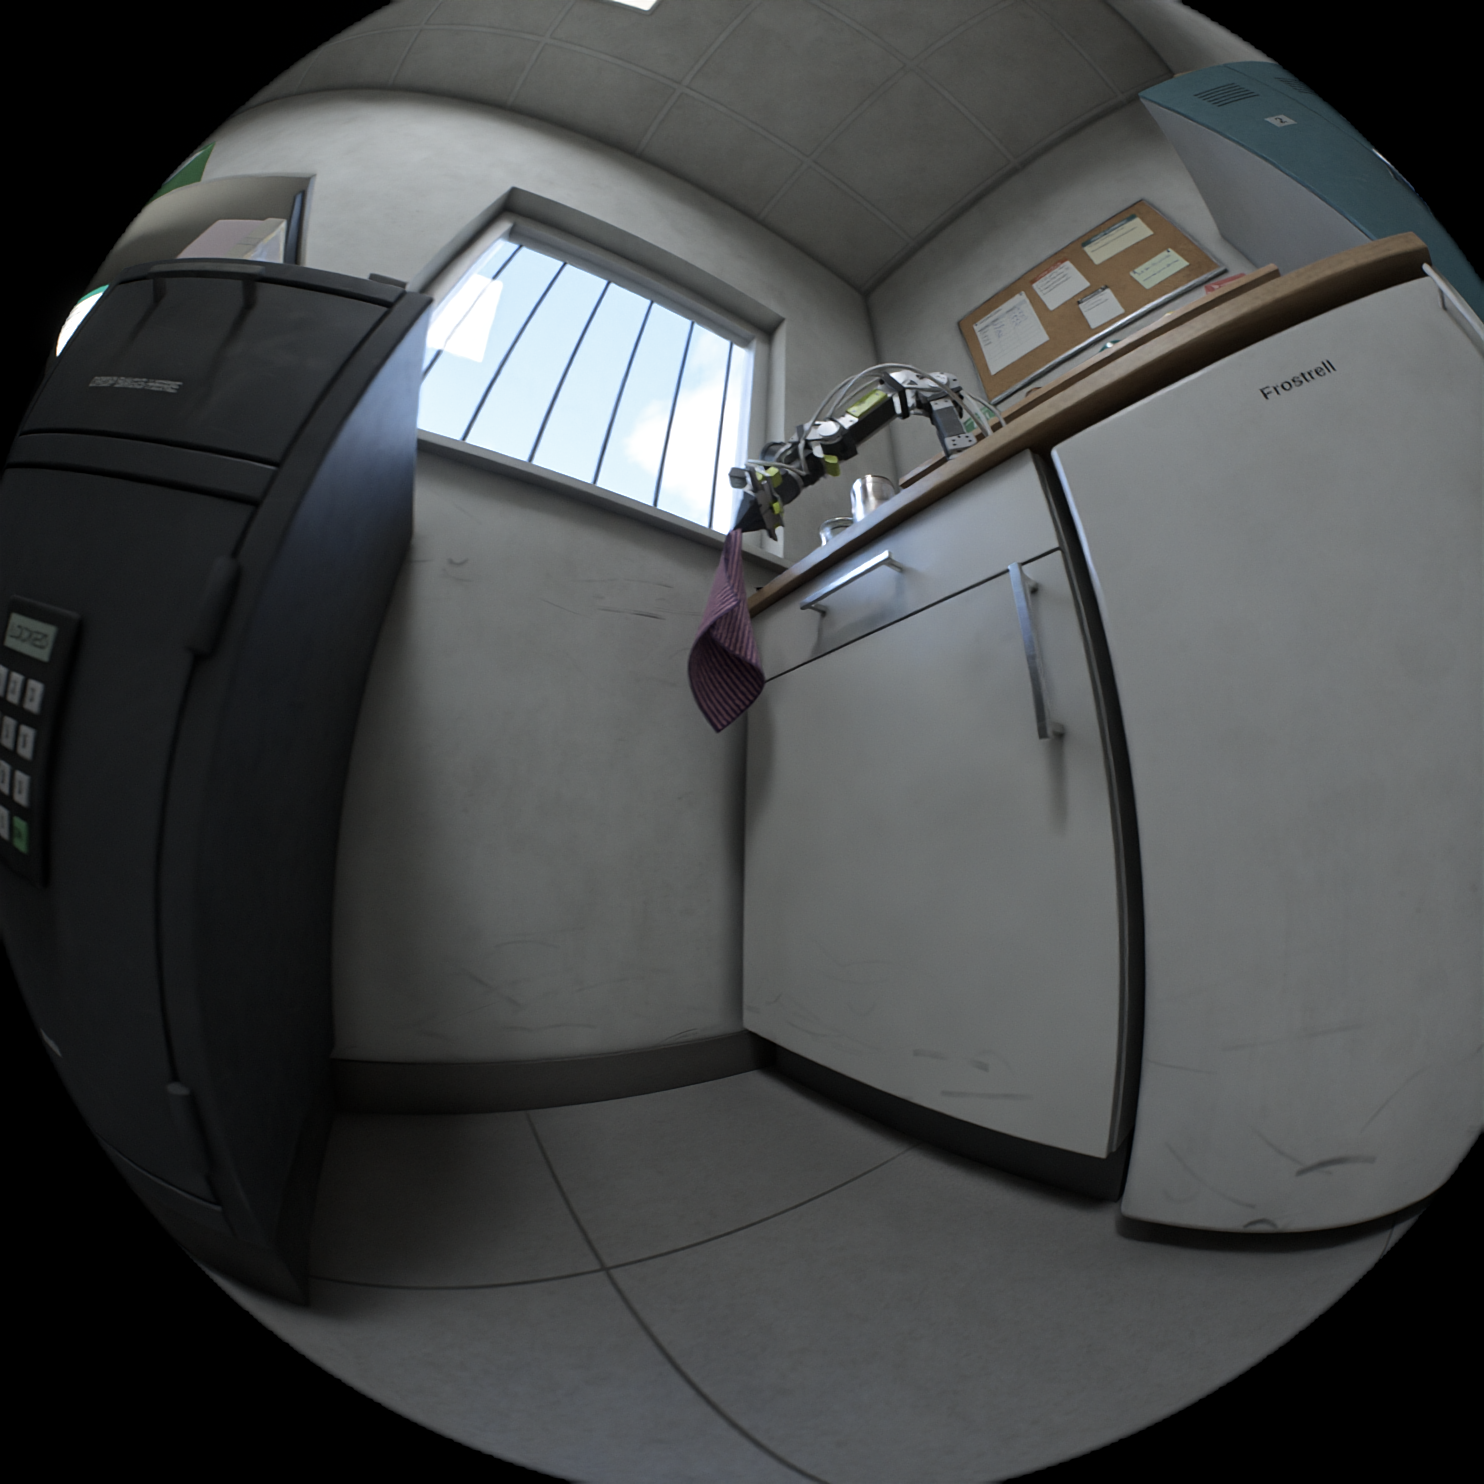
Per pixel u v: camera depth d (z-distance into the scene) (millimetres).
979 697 522
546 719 717
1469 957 107
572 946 653
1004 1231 301
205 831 163
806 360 1427
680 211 1274
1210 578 333
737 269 1358
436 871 568
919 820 555
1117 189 881
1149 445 384
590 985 651
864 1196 394
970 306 1380
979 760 507
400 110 600
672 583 917
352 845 506
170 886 138
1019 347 1184
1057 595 463
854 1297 239
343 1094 387
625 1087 621
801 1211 371
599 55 747
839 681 717
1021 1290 214
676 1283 252
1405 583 195
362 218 581
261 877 244
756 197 1459
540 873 655
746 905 797
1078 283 1018
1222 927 280
